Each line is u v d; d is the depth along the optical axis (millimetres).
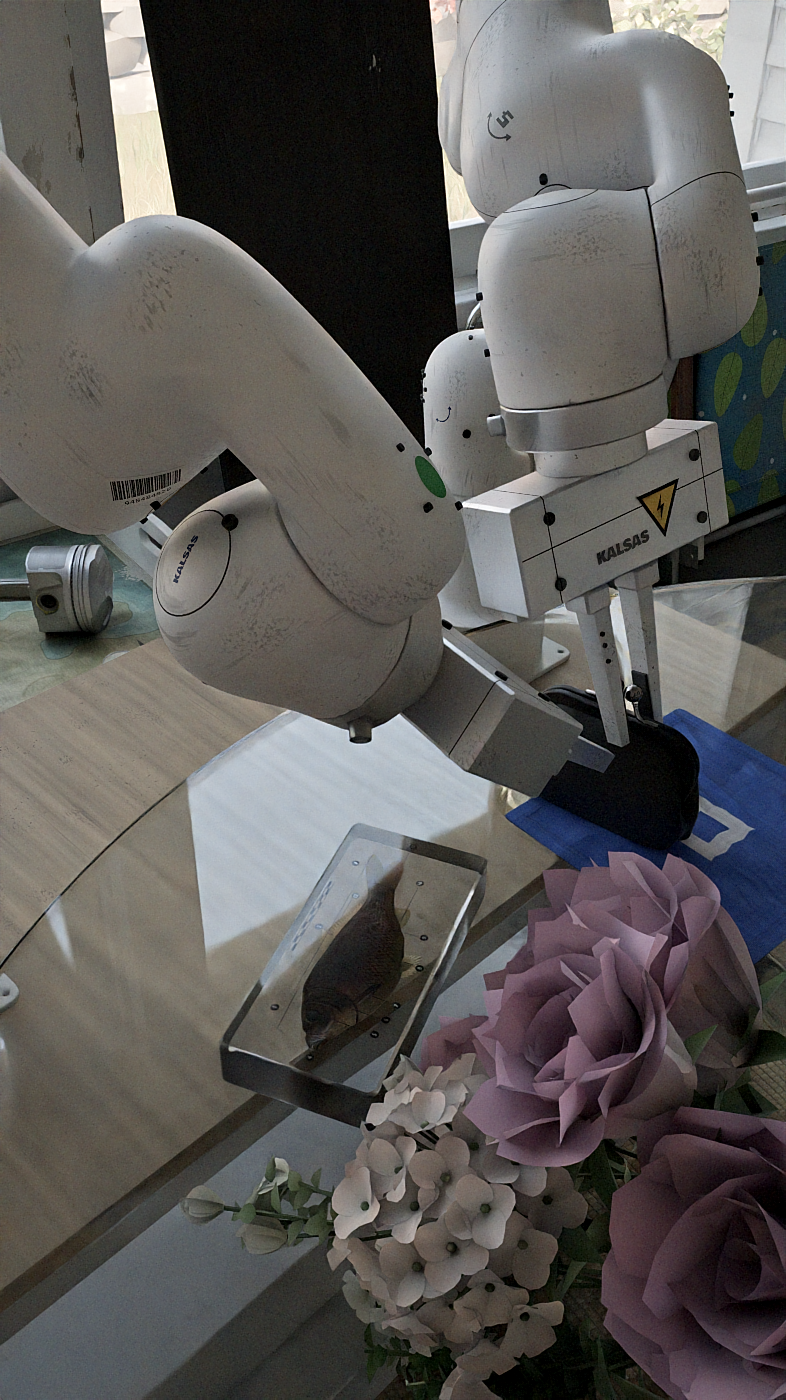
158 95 1388
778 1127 276
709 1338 282
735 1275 282
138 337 412
